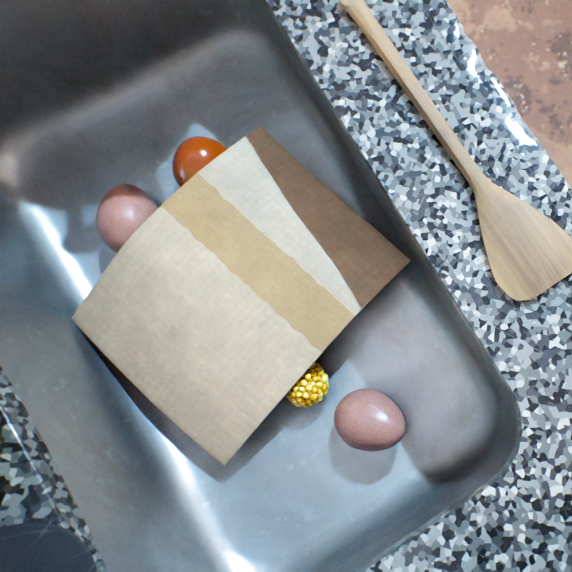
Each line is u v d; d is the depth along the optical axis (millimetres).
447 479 551
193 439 546
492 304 433
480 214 435
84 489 457
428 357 592
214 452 546
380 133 453
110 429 524
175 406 543
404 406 585
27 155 616
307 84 601
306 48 464
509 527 409
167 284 538
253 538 564
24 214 601
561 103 1484
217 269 540
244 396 535
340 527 563
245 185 563
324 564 535
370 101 457
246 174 567
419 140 453
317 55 463
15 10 518
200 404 538
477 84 460
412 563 405
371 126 454
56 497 415
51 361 508
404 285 603
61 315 559
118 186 575
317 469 575
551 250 431
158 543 497
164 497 539
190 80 636
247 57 640
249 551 562
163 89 632
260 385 534
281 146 585
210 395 536
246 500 570
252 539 564
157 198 616
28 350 492
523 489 413
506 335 430
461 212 444
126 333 549
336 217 568
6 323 490
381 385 588
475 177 437
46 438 453
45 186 616
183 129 628
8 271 533
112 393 557
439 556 406
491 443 556
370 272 551
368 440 522
